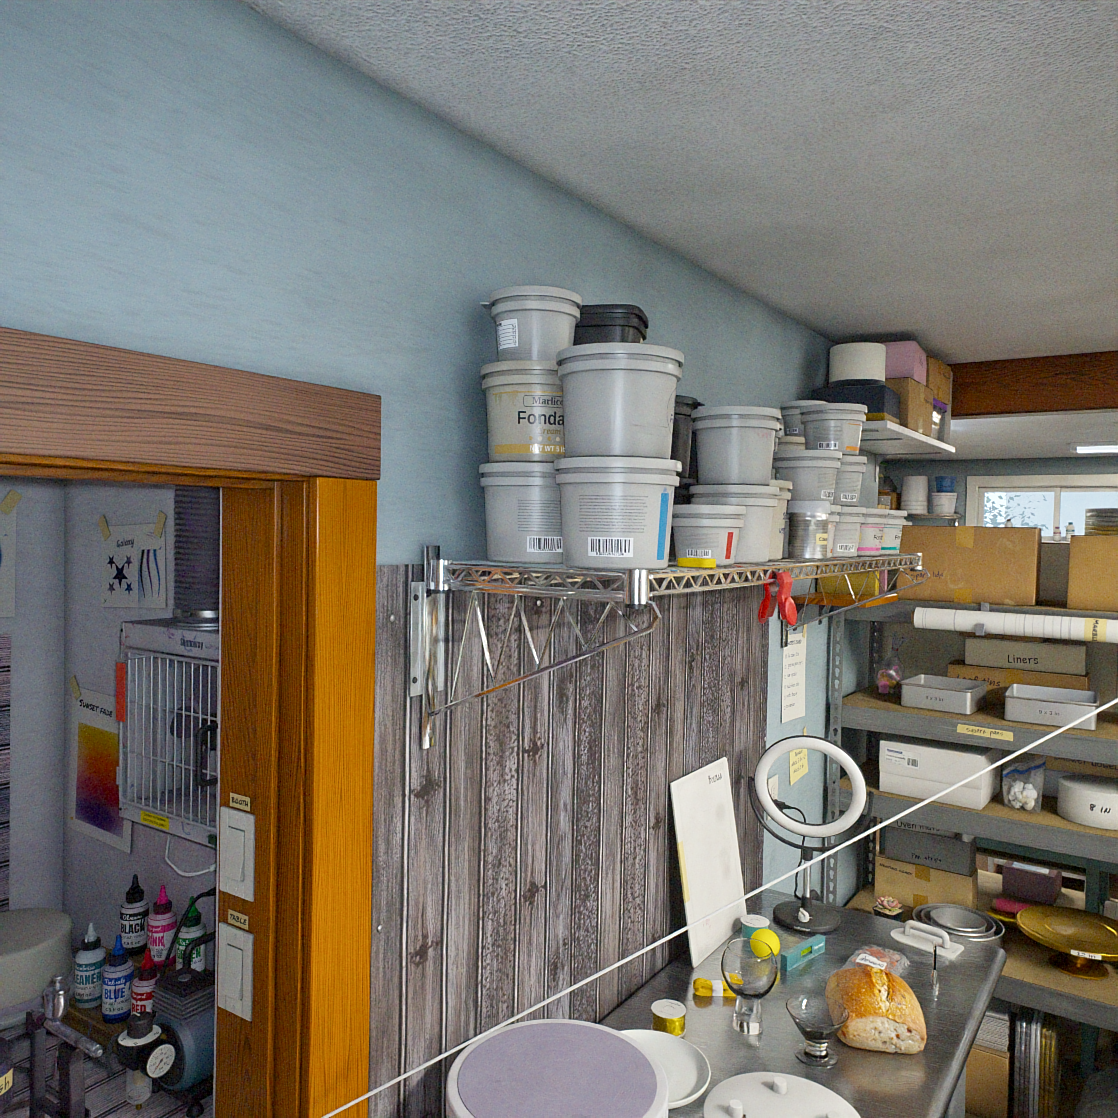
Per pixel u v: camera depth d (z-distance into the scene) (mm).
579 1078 1332
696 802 2110
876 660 3305
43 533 1774
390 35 1120
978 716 2770
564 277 1625
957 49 1130
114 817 1721
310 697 1168
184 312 1012
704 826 2128
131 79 955
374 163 1239
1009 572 2690
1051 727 2638
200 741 1309
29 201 876
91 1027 1483
